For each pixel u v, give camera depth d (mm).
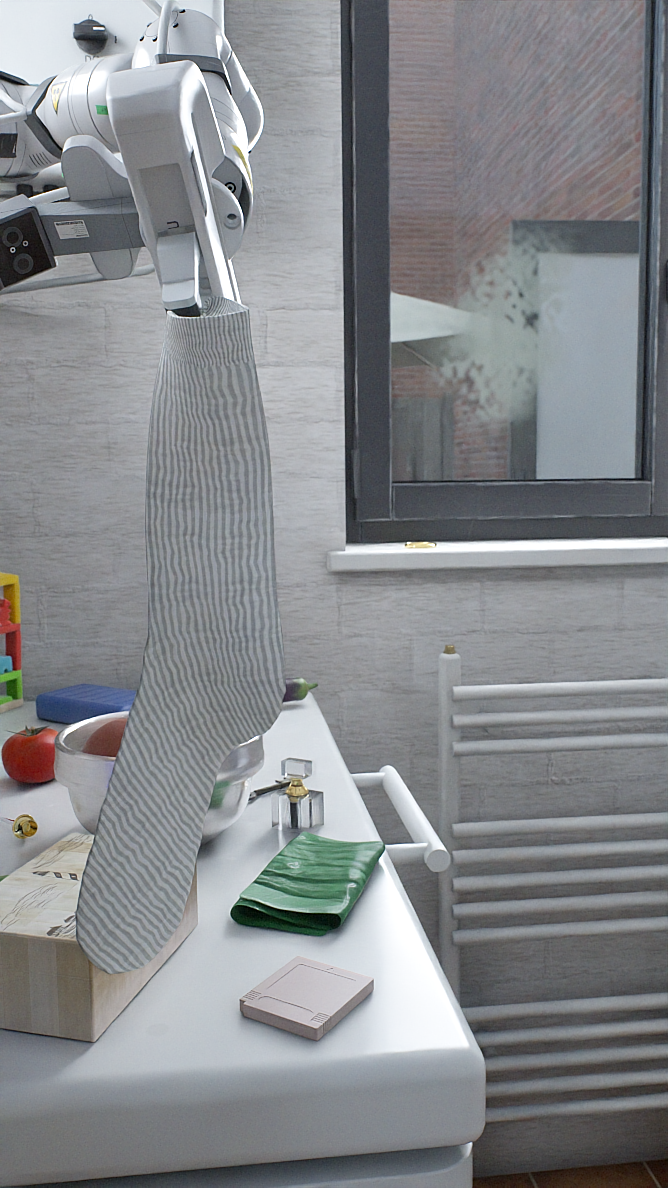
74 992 556
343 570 1502
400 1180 542
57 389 1443
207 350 501
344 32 1605
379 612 1534
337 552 1501
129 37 1278
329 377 1487
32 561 1464
